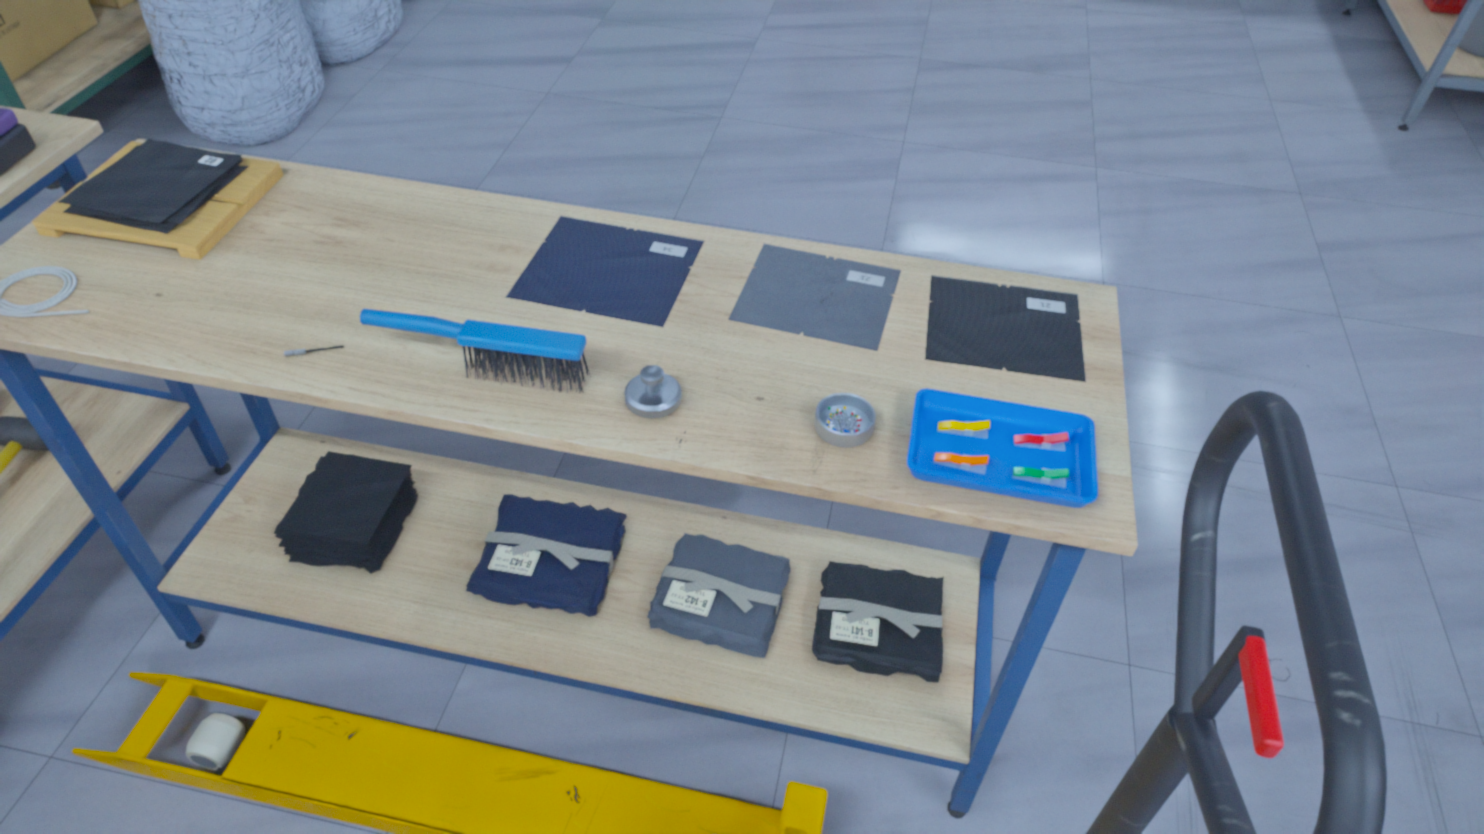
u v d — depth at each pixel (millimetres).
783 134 3212
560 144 3129
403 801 1569
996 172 3084
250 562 1741
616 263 1385
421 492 1862
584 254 1398
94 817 1625
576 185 2968
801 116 3296
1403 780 1732
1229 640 1918
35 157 1529
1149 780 740
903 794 1685
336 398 1185
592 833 1542
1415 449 2292
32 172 1508
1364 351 2530
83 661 1820
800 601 1714
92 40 3090
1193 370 2462
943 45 3694
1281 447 614
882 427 1176
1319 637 520
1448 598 2003
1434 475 2237
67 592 1923
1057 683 1841
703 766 1709
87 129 1593
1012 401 1213
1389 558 2069
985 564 1753
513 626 1664
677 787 1596
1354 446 2293
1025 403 1211
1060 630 1922
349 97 3296
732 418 1179
